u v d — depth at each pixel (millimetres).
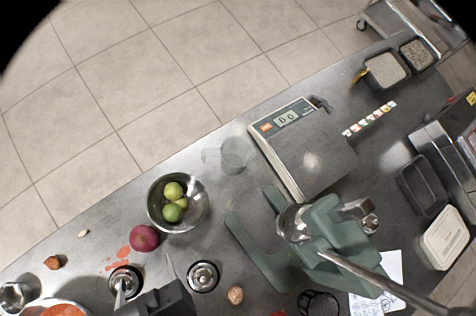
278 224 446
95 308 564
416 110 821
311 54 1821
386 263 703
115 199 607
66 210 1374
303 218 352
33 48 1448
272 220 671
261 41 1759
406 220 749
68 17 1523
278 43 1783
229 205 656
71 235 576
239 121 693
